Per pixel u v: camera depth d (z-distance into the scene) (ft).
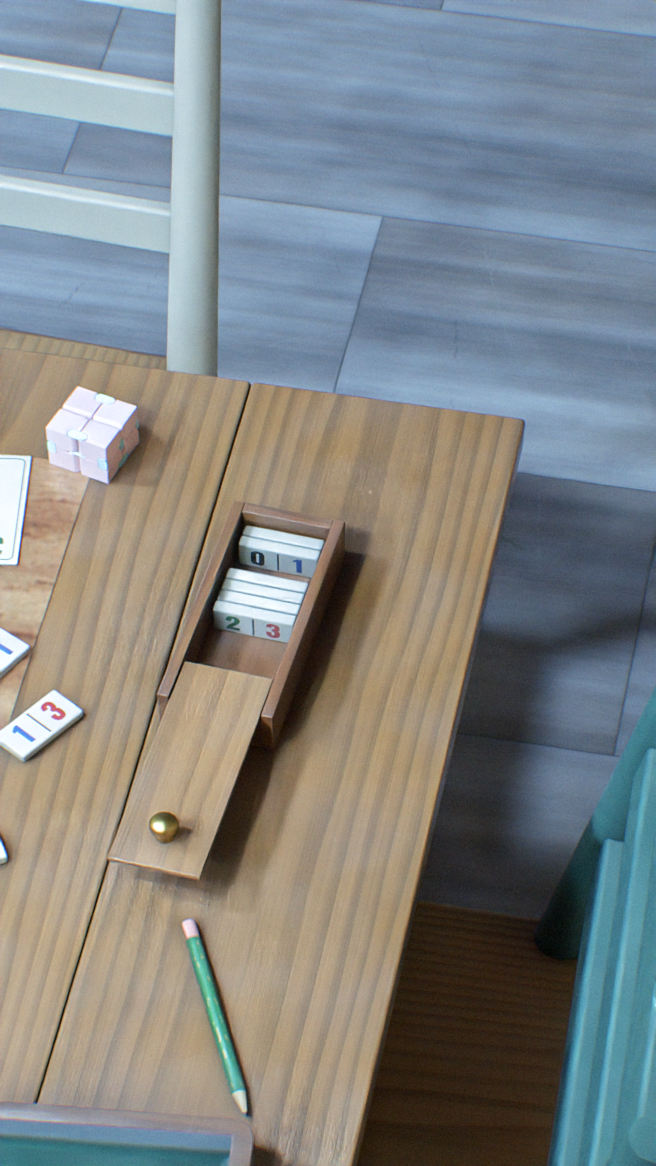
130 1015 5.873
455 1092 6.827
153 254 10.104
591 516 9.506
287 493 6.576
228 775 6.029
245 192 10.259
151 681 6.303
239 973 5.924
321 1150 5.716
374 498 6.569
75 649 6.347
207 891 6.026
